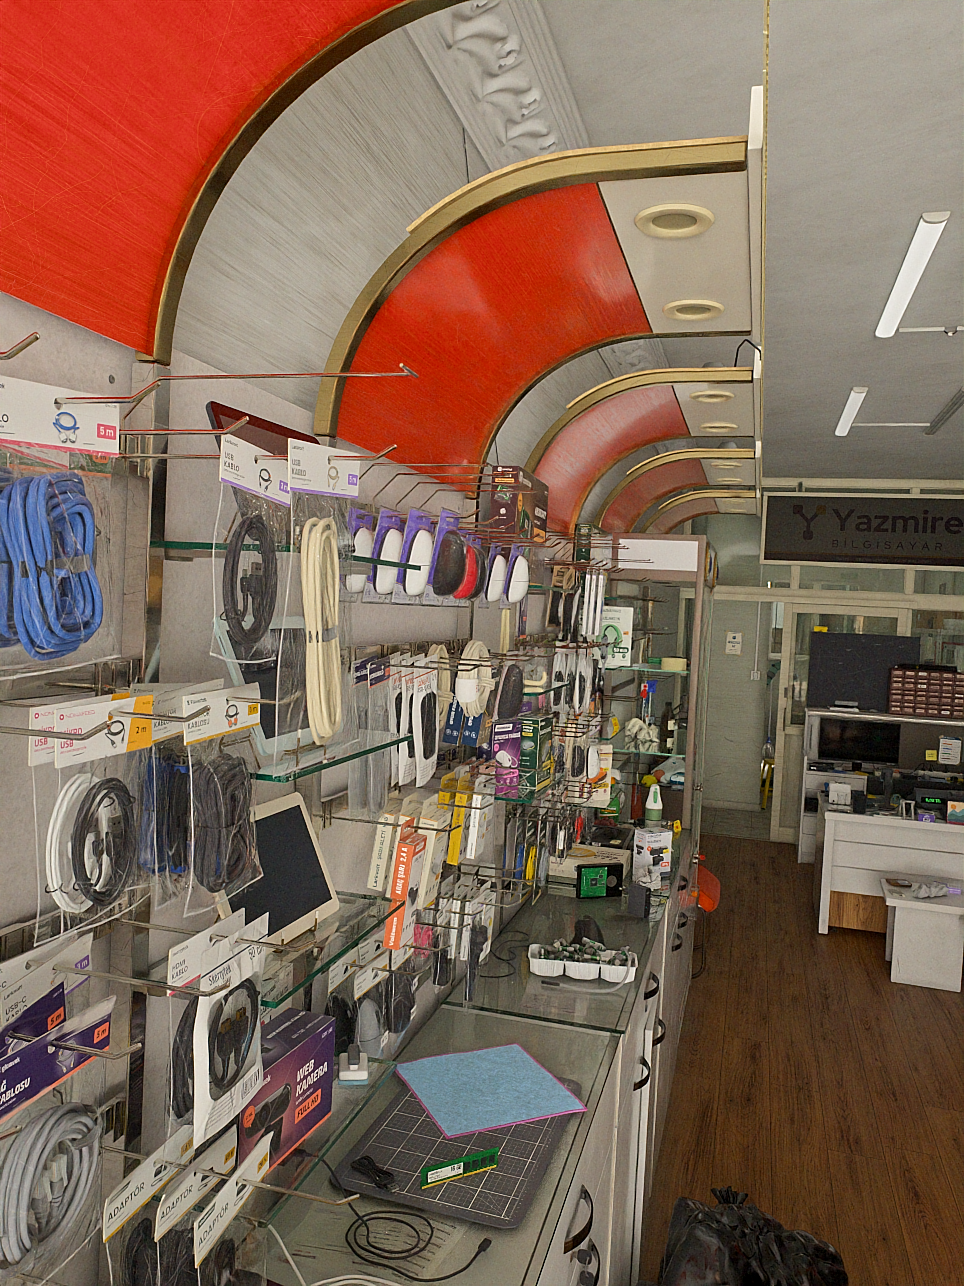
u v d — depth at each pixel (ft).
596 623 9.930
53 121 2.670
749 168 4.108
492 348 6.046
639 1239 8.179
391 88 5.502
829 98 7.190
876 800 20.090
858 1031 14.339
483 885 6.370
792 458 23.108
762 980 16.176
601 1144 5.891
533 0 6.165
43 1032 2.497
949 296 11.328
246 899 3.700
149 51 2.771
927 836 18.210
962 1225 9.791
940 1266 9.143
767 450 22.194
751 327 6.407
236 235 4.031
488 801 6.192
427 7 3.055
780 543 26.082
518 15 6.224
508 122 7.238
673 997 11.440
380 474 5.511
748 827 28.032
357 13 3.052
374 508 5.251
